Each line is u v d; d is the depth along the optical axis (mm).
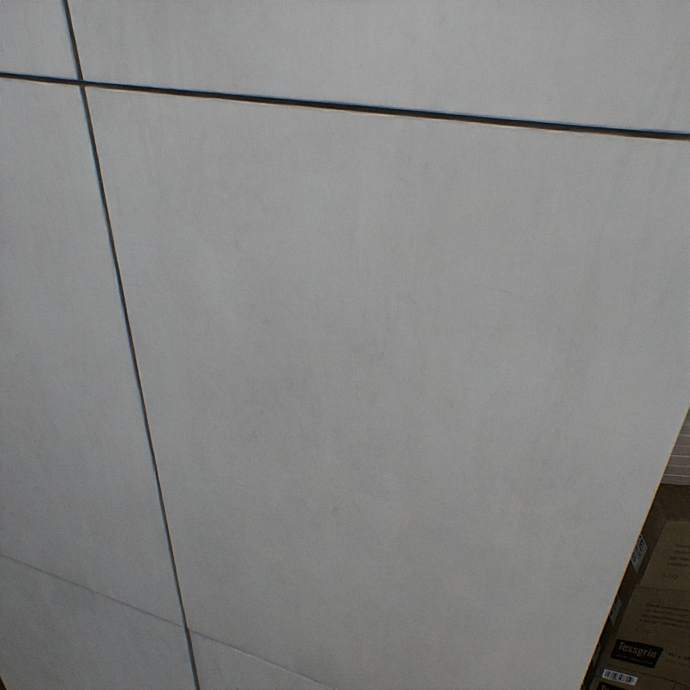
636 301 279
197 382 413
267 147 310
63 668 746
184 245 360
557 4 235
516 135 263
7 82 351
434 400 347
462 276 304
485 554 391
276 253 339
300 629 512
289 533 455
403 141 283
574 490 342
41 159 369
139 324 407
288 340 366
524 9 240
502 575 394
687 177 248
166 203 350
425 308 321
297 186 314
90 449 499
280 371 380
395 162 289
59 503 559
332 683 535
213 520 483
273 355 376
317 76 283
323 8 268
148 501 504
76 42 321
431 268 309
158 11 296
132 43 310
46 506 571
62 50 327
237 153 318
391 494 396
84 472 519
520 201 276
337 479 408
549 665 419
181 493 481
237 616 540
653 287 273
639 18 228
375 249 315
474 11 247
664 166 249
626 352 292
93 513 546
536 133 260
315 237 325
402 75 269
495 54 251
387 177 294
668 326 279
